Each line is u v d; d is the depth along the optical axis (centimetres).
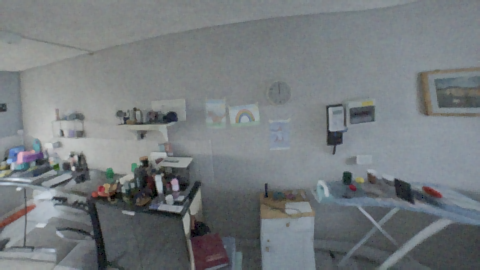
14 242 182.4
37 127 256.4
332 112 149.2
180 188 170.2
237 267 111.4
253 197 173.5
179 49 191.4
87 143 224.5
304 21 161.3
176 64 192.2
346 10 148.4
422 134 135.1
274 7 143.9
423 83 133.6
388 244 142.2
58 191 158.2
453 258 134.9
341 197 124.1
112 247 148.1
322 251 152.4
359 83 148.7
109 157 215.0
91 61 221.5
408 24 136.9
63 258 158.5
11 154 233.0
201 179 185.9
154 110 195.6
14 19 104.7
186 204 142.7
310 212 124.7
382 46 142.4
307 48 161.2
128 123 184.0
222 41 180.6
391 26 140.1
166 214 130.7
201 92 186.0
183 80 190.5
